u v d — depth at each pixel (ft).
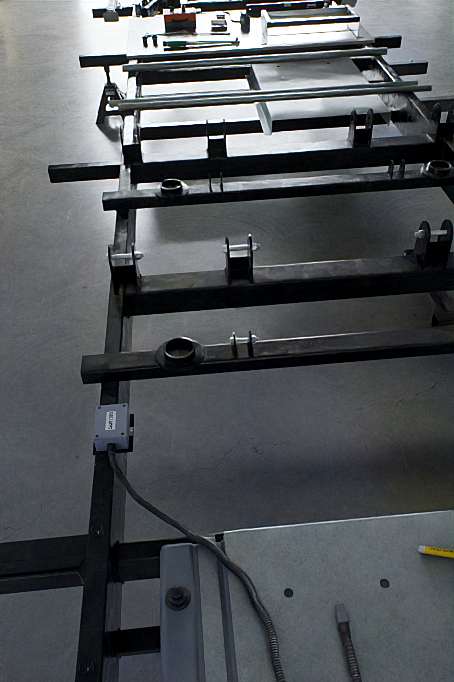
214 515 6.653
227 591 4.137
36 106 15.488
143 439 7.461
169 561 4.306
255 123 10.924
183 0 22.660
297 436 7.422
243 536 4.407
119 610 4.538
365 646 3.821
